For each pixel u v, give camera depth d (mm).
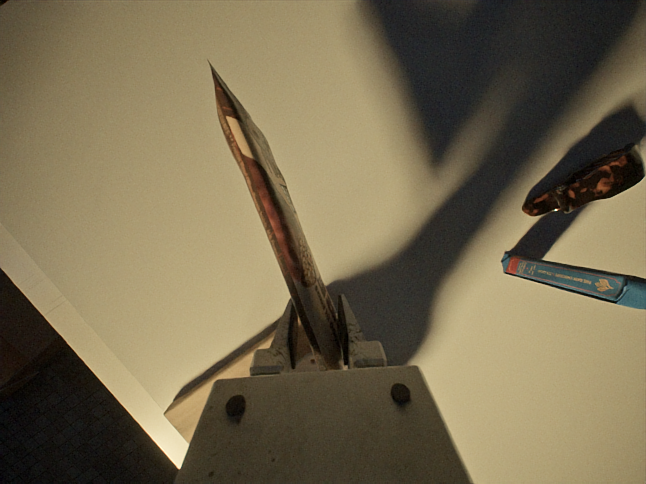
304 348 262
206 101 251
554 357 303
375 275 278
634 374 313
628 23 276
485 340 294
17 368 1014
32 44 235
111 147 247
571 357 305
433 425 73
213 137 254
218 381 88
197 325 268
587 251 295
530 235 288
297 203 265
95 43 239
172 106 249
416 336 288
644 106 286
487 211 282
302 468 64
